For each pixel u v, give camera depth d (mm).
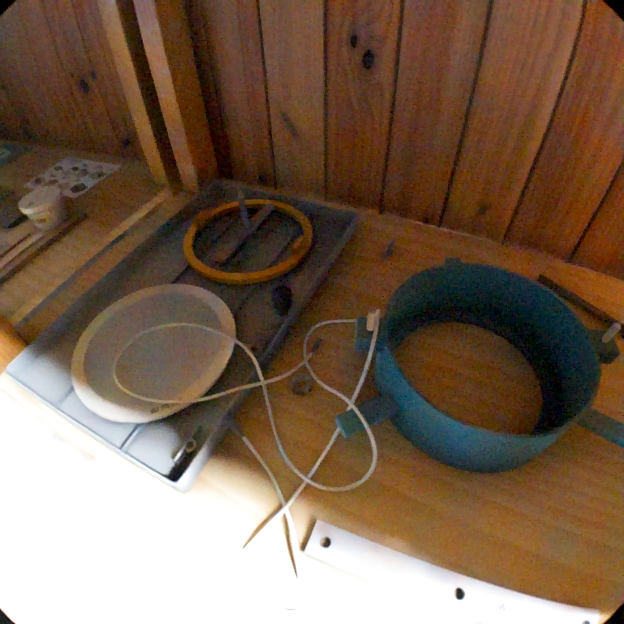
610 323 472
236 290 546
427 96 511
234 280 534
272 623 506
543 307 421
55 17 663
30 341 497
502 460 336
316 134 633
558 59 403
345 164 650
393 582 298
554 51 399
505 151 516
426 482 361
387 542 326
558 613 266
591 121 433
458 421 310
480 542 321
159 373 438
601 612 262
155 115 666
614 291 525
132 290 553
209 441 370
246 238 584
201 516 346
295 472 373
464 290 473
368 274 564
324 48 525
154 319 490
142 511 617
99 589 531
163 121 689
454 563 311
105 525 600
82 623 493
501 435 299
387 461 377
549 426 387
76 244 643
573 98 426
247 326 499
